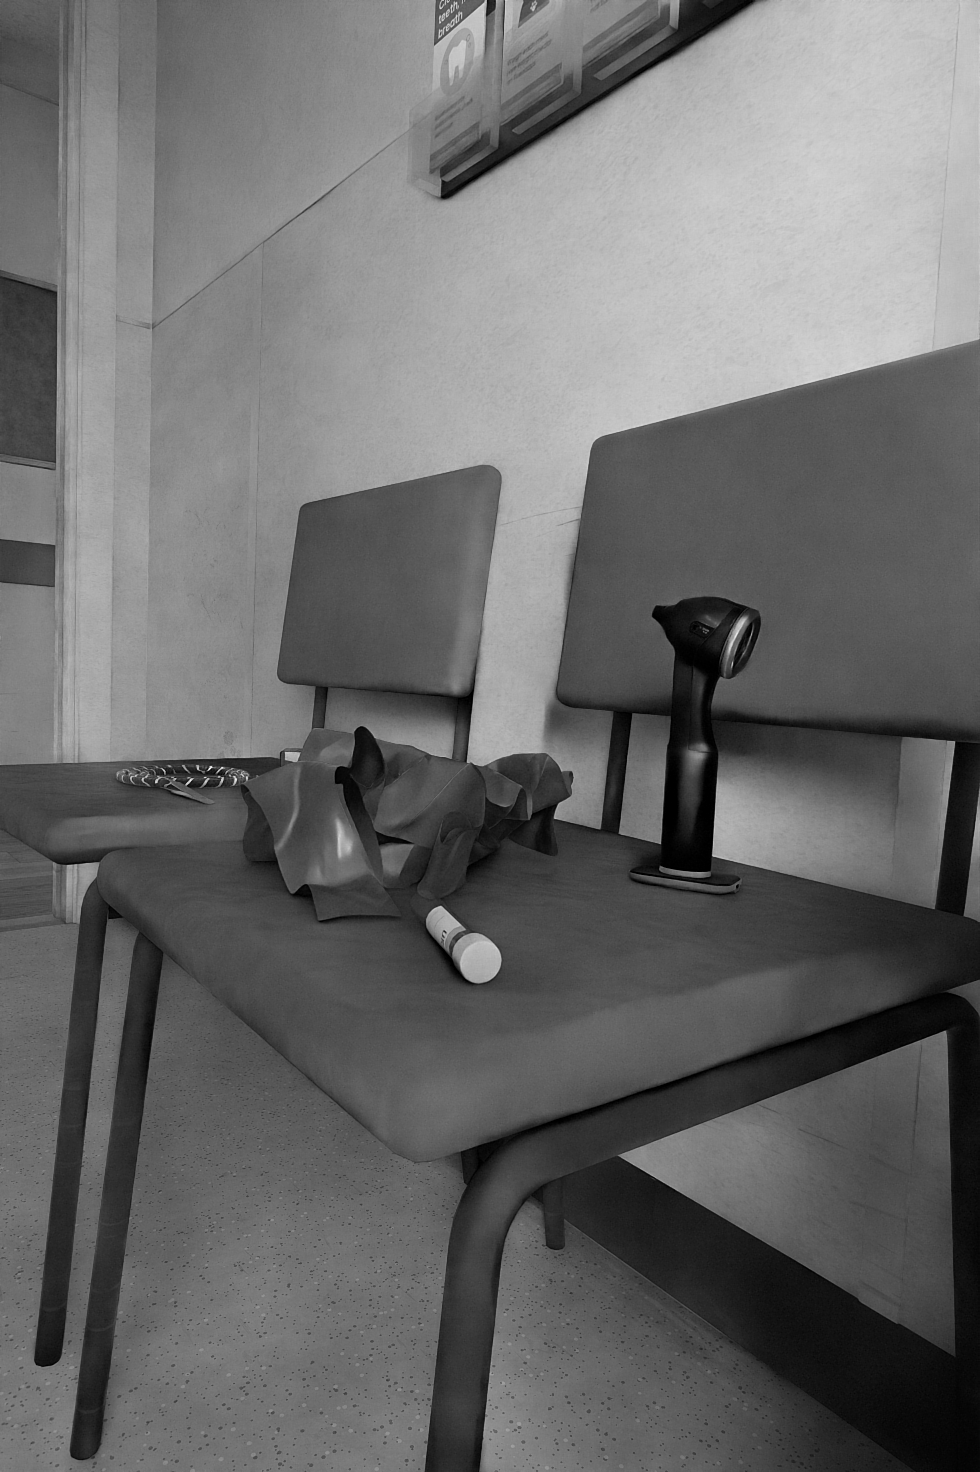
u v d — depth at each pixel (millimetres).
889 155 711
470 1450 336
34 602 3127
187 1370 771
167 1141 1133
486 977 404
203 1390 751
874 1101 730
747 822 822
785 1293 795
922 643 594
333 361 1394
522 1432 723
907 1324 712
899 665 605
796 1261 788
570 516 994
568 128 989
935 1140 693
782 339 787
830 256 751
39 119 3012
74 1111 771
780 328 789
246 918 491
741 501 724
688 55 862
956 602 579
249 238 1624
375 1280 894
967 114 664
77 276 1924
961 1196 571
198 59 1796
